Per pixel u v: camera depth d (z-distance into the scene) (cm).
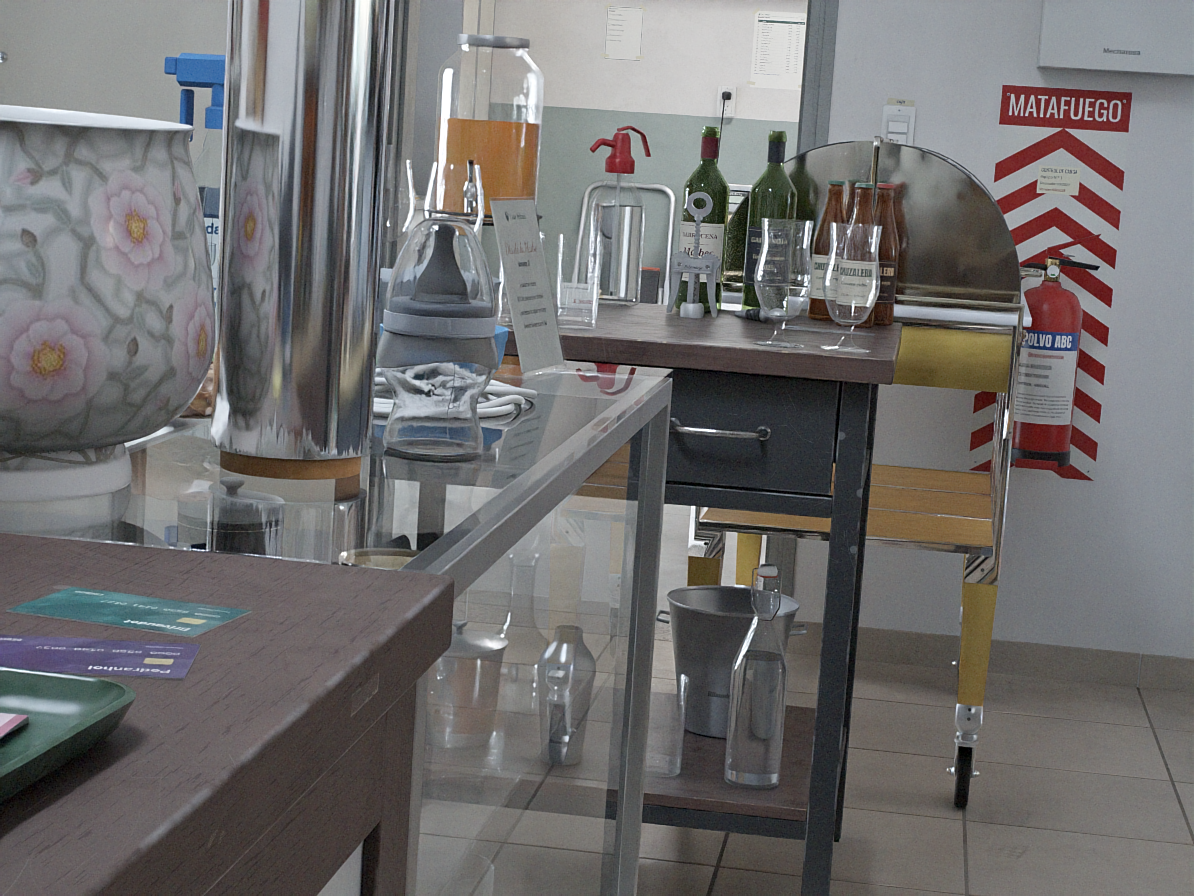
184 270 117.1
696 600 362.4
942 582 501.0
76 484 117.7
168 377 116.5
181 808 67.3
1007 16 482.3
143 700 79.1
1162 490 490.7
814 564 505.0
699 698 349.5
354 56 125.3
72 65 497.9
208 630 90.1
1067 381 475.8
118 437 116.8
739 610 363.8
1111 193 483.7
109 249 112.4
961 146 487.5
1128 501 492.2
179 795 68.5
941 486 451.1
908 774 415.6
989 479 465.3
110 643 86.7
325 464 129.0
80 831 64.5
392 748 101.4
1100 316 487.6
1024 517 496.2
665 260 882.6
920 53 486.2
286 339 126.5
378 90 127.2
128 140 113.8
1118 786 416.8
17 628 88.5
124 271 113.1
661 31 870.8
